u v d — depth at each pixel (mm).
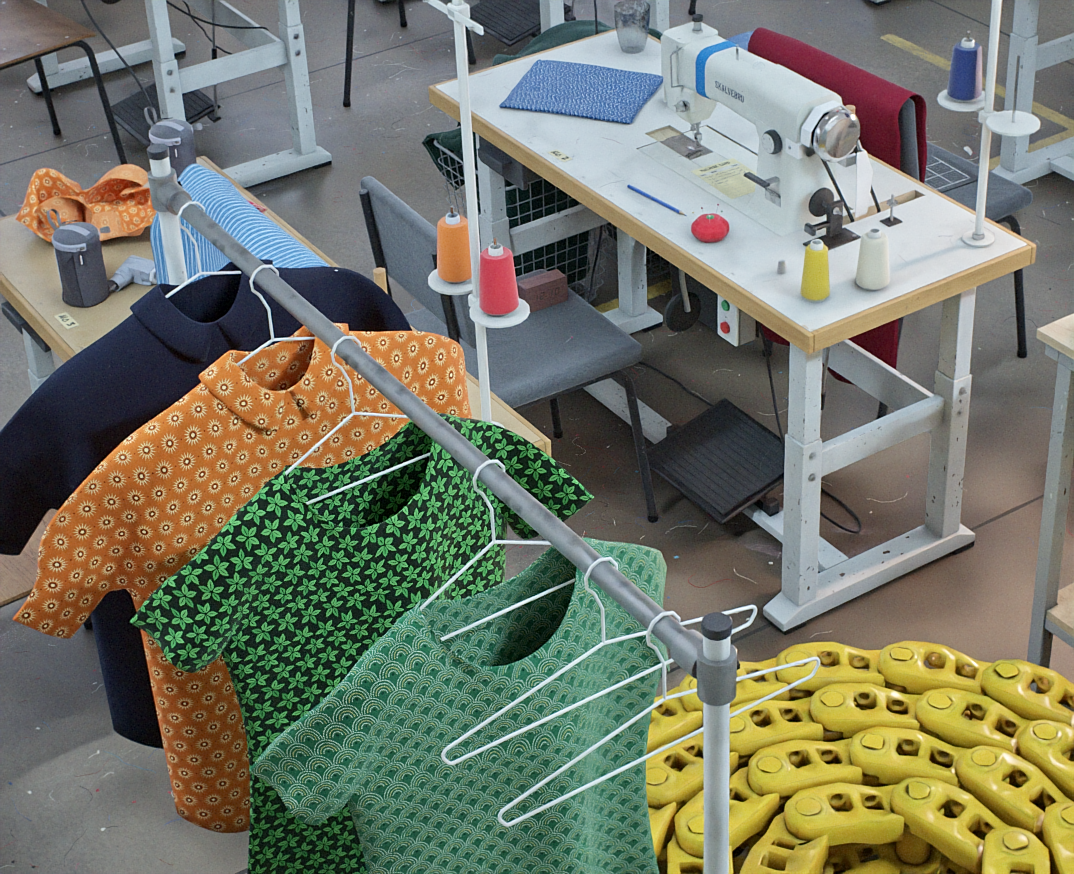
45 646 4376
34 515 2916
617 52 4883
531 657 2399
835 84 4610
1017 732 3778
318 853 2860
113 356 2834
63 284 4012
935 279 3967
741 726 3772
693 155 4434
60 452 2865
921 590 4398
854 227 4146
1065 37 5705
